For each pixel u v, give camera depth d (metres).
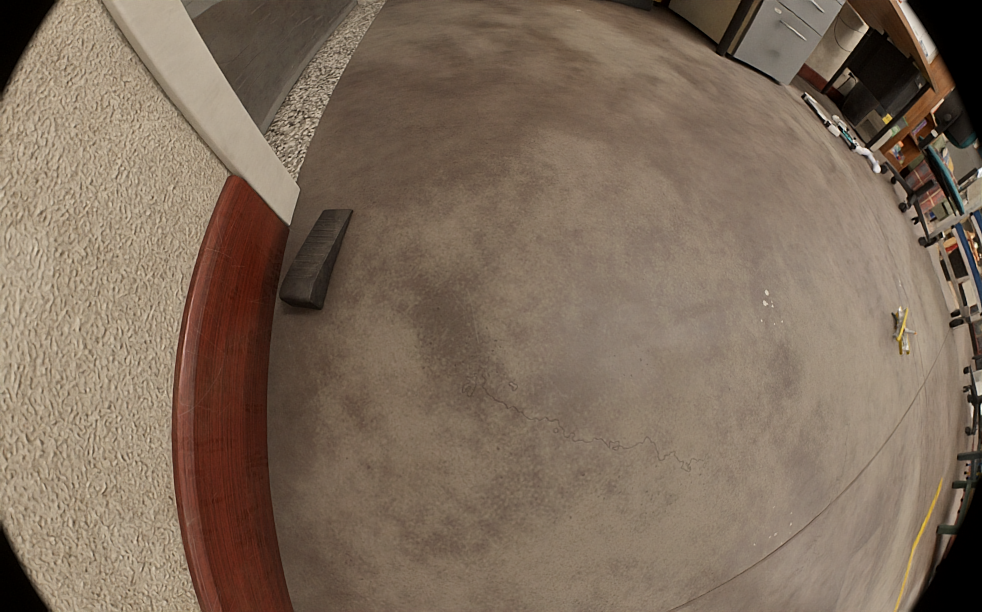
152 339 0.126
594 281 0.286
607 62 0.453
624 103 0.397
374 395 0.250
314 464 0.227
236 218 0.208
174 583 0.076
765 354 0.260
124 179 0.091
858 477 0.182
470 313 0.275
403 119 0.368
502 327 0.271
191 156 0.151
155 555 0.074
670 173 0.343
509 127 0.360
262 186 0.245
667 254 0.299
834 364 0.251
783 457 0.217
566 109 0.380
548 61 0.438
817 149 0.455
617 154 0.349
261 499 0.196
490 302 0.278
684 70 0.484
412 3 0.599
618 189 0.327
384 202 0.316
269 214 0.261
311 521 0.208
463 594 0.190
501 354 0.263
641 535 0.205
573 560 0.201
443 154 0.341
